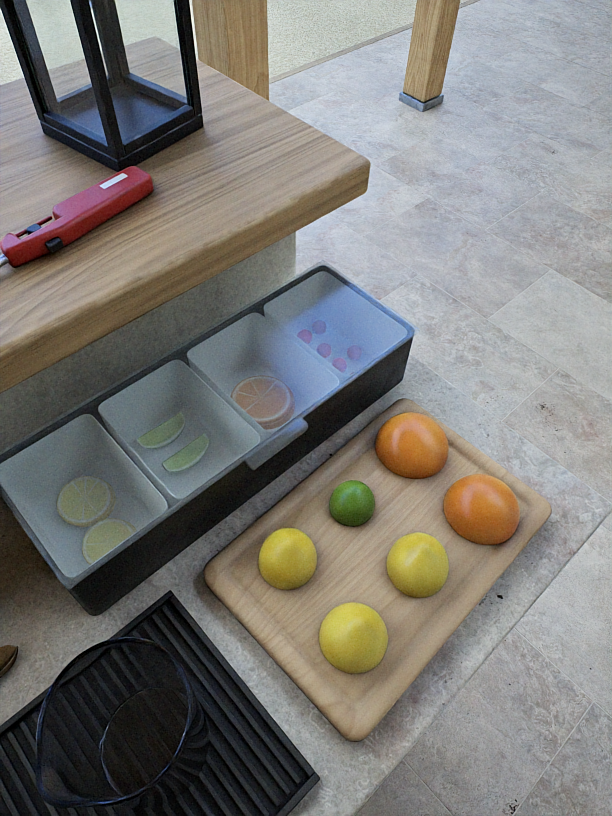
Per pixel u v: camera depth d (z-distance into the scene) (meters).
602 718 1.305
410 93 2.897
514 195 2.496
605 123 2.882
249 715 0.475
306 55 3.238
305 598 0.522
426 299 2.097
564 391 1.861
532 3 3.777
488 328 2.019
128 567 0.506
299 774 0.456
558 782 1.230
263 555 0.522
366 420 0.665
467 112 2.909
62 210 0.552
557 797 1.214
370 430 0.632
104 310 0.522
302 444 0.605
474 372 1.898
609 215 2.429
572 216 2.418
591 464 1.701
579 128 2.846
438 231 2.334
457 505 0.556
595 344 1.988
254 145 0.668
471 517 0.546
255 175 0.633
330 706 0.471
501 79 3.131
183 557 0.562
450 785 1.222
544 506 0.583
